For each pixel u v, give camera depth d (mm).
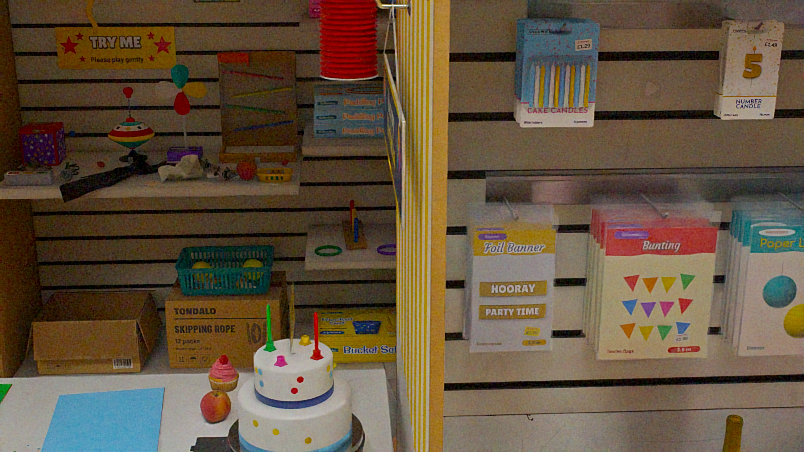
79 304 3837
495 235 1645
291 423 1809
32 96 3734
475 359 1858
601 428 1917
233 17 3689
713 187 1781
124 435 2020
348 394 1893
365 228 3899
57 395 2198
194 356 3666
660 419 1919
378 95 3535
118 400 2166
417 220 1600
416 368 1677
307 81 3775
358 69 2011
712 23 1693
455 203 1765
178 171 3404
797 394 1919
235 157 3639
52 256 3924
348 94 3545
